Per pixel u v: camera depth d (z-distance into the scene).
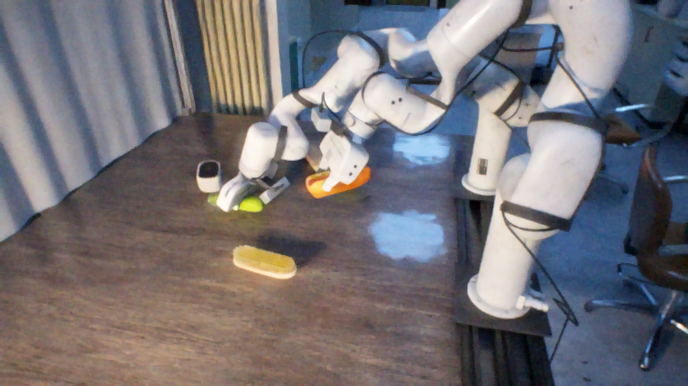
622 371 1.834
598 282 2.294
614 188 3.126
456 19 0.688
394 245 1.096
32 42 1.115
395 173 1.415
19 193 1.142
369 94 0.814
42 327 0.863
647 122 3.927
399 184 1.355
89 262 1.029
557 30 4.984
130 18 1.468
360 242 1.105
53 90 1.194
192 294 0.944
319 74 5.438
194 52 2.033
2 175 1.081
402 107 0.823
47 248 1.072
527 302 0.842
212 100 2.045
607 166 3.414
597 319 2.077
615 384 1.782
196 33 1.983
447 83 0.760
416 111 0.834
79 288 0.956
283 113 1.104
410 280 0.988
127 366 0.789
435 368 0.792
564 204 0.639
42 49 1.147
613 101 4.700
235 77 1.961
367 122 0.901
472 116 4.286
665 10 3.996
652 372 1.832
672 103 3.910
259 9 1.795
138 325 0.870
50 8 1.168
